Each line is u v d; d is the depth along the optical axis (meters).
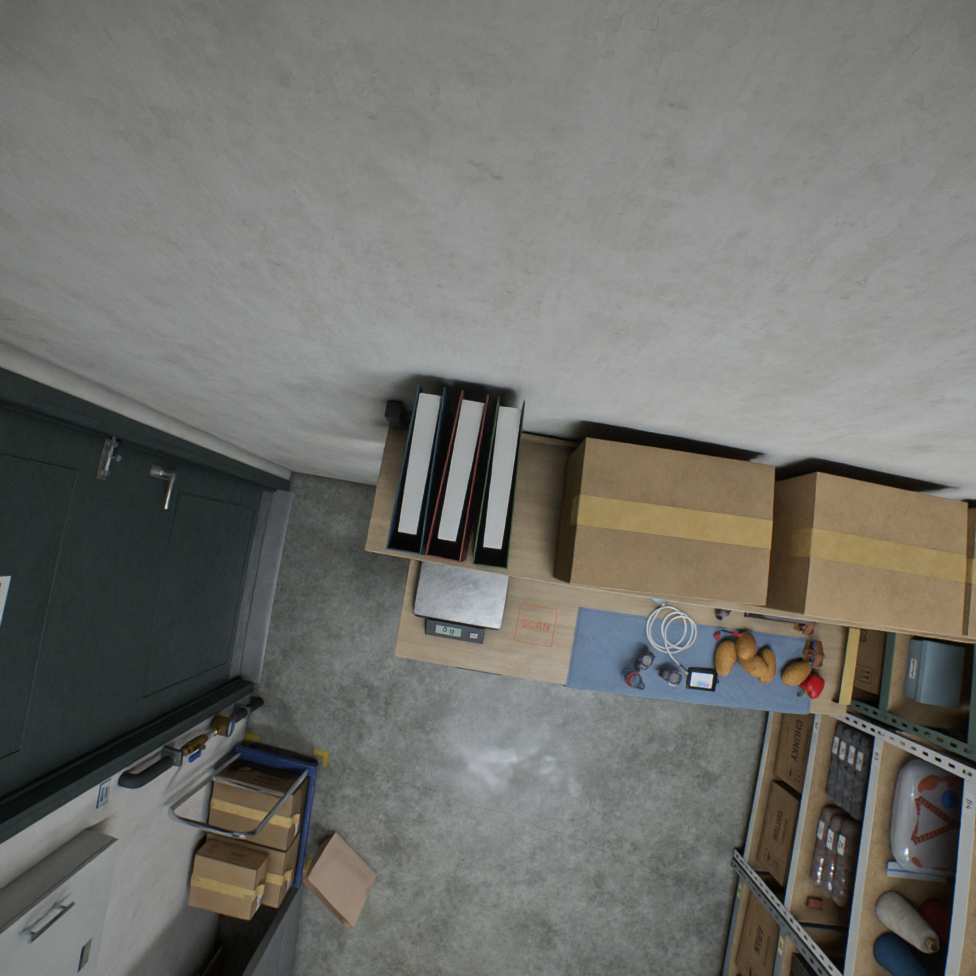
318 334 0.676
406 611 1.759
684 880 2.446
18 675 1.167
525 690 2.587
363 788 2.512
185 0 0.218
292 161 0.334
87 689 1.431
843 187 0.268
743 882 2.317
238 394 1.106
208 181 0.364
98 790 1.412
